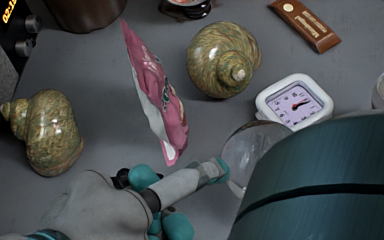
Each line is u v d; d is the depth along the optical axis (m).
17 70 1.083
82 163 1.010
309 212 0.145
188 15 1.121
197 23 1.115
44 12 1.200
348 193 0.141
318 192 0.149
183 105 1.031
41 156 0.980
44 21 1.188
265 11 1.101
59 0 1.083
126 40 0.903
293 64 1.033
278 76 1.026
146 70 0.884
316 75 1.014
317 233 0.140
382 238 0.132
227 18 1.108
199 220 0.923
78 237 0.597
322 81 1.006
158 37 1.115
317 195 0.146
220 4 1.128
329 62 1.022
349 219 0.138
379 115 0.150
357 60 1.014
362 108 0.968
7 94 1.055
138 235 0.618
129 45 0.903
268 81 1.025
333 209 0.141
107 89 1.077
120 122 1.037
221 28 1.001
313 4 1.089
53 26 1.176
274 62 1.042
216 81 0.985
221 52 0.986
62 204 0.637
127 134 1.022
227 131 0.991
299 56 1.039
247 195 0.173
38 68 1.130
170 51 1.094
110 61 1.107
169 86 0.945
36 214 0.978
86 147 1.024
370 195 0.139
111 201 0.611
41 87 1.106
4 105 1.012
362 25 1.048
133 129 1.025
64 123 0.979
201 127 1.004
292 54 1.043
